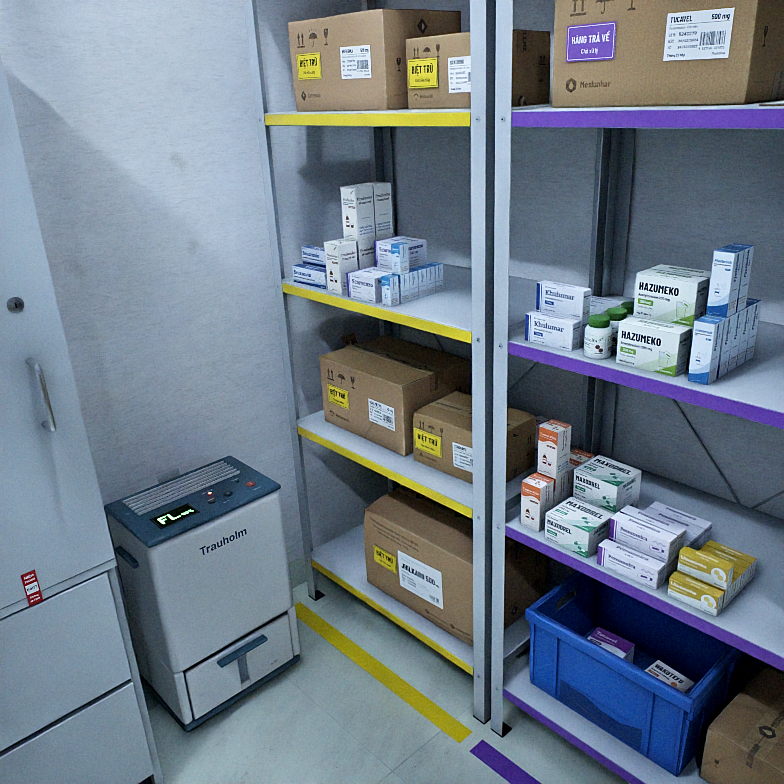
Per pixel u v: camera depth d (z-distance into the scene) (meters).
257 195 1.968
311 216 2.105
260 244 2.013
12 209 1.190
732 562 1.371
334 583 2.434
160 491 1.836
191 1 1.719
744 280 1.184
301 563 2.416
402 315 1.641
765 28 1.060
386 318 1.685
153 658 1.859
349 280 1.766
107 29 1.610
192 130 1.799
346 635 2.201
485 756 1.783
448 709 1.923
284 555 1.915
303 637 2.201
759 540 1.501
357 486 2.517
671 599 1.346
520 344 1.418
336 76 1.676
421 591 1.978
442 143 1.974
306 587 2.422
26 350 1.259
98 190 1.683
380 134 2.103
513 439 1.730
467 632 1.899
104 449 1.852
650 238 1.618
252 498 1.795
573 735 1.638
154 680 1.913
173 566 1.686
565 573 2.109
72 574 1.422
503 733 1.840
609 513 1.506
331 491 2.438
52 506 1.360
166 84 1.728
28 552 1.351
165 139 1.759
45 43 1.535
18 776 1.452
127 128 1.692
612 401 1.800
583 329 1.372
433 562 1.906
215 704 1.881
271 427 2.198
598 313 1.395
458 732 1.853
